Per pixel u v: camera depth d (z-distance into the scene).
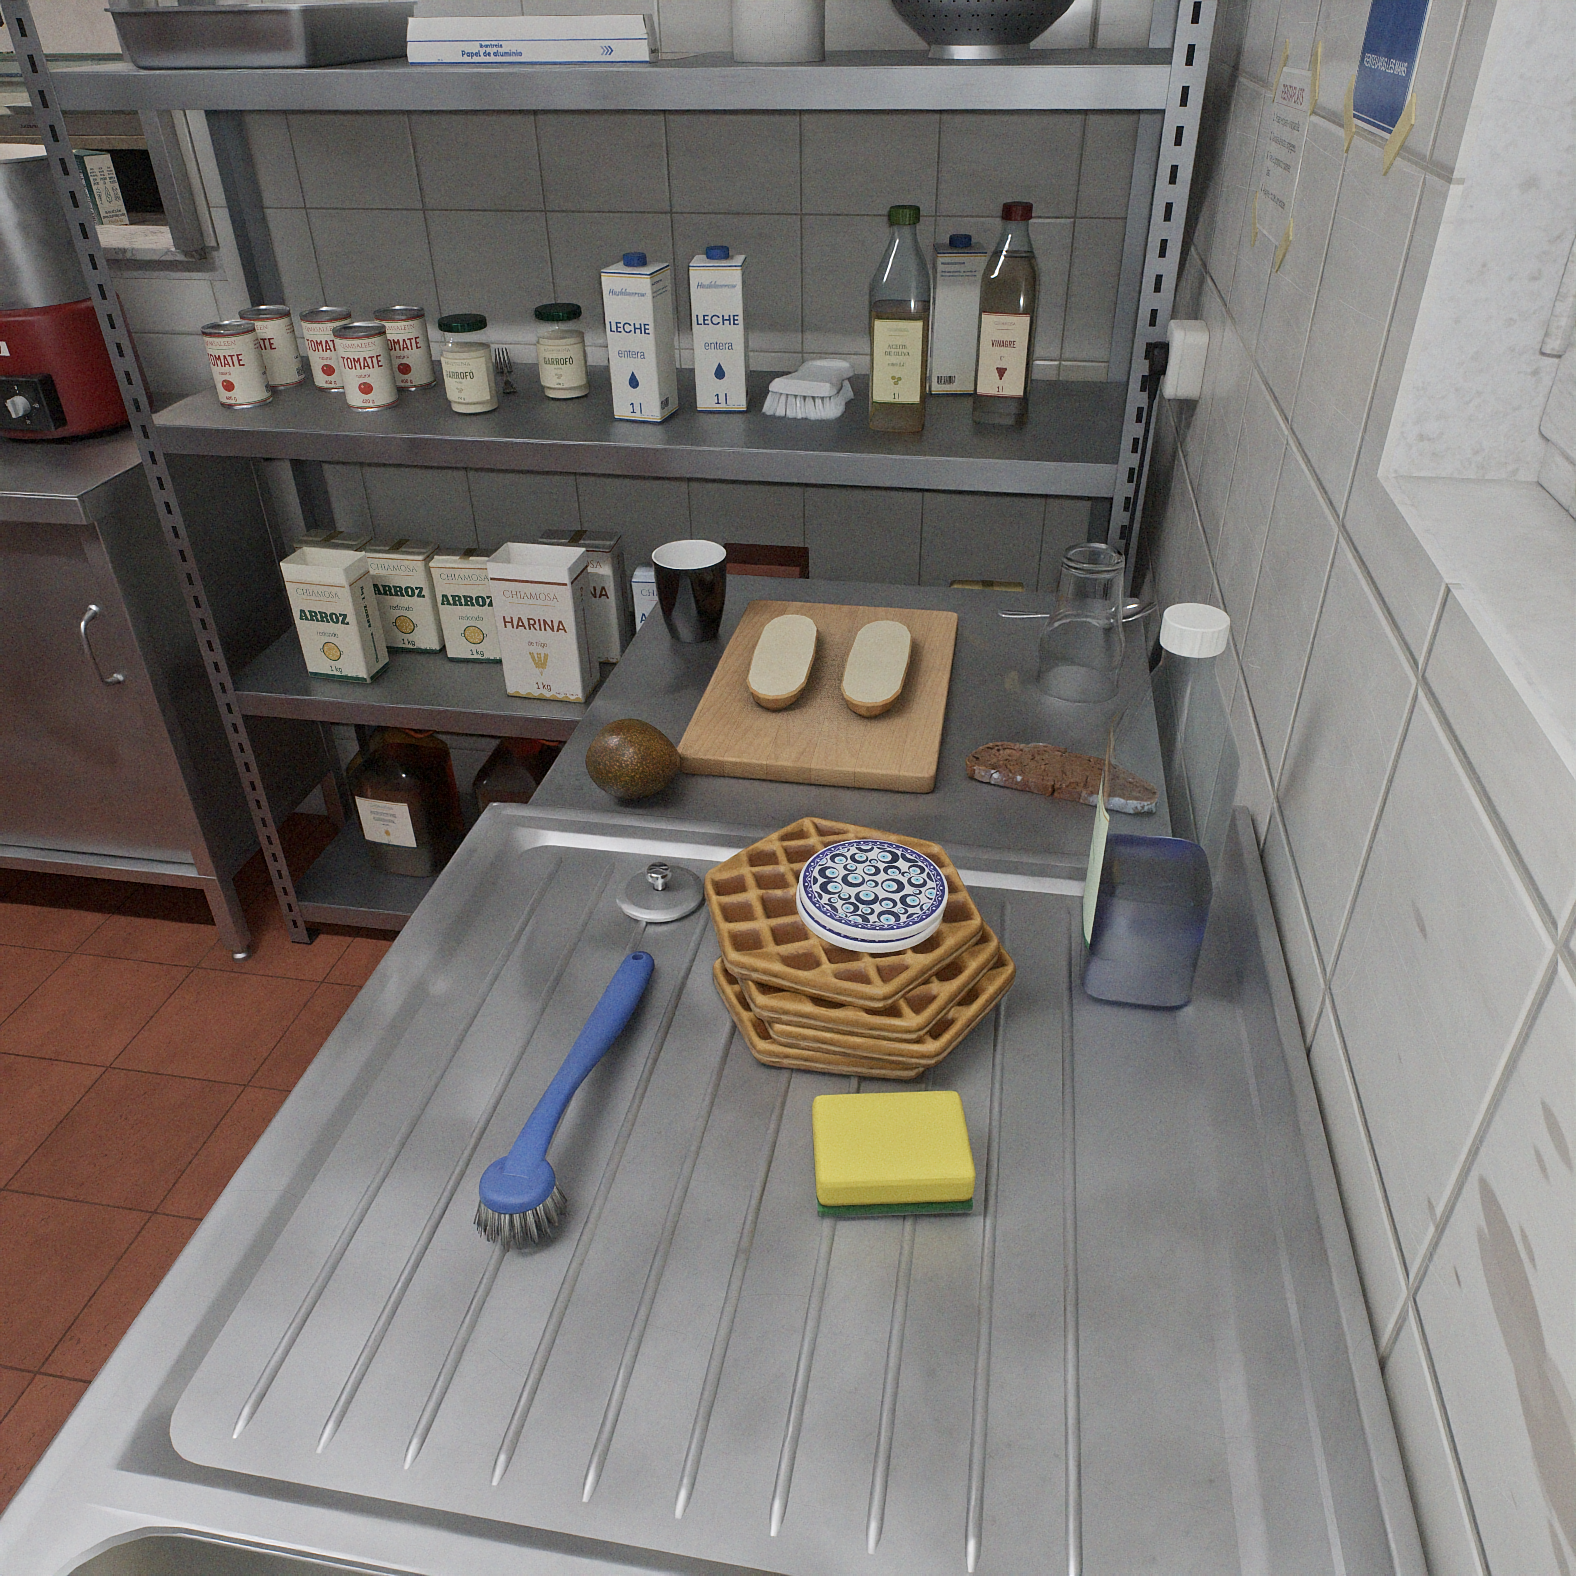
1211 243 1.401
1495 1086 0.470
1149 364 1.411
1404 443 0.678
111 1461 0.586
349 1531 0.558
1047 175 1.740
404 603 2.053
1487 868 0.495
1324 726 0.754
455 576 1.985
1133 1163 0.733
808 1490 0.577
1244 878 0.860
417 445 1.700
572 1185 0.726
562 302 1.958
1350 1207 0.628
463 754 2.489
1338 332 0.802
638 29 1.448
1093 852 0.819
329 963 2.241
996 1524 0.563
